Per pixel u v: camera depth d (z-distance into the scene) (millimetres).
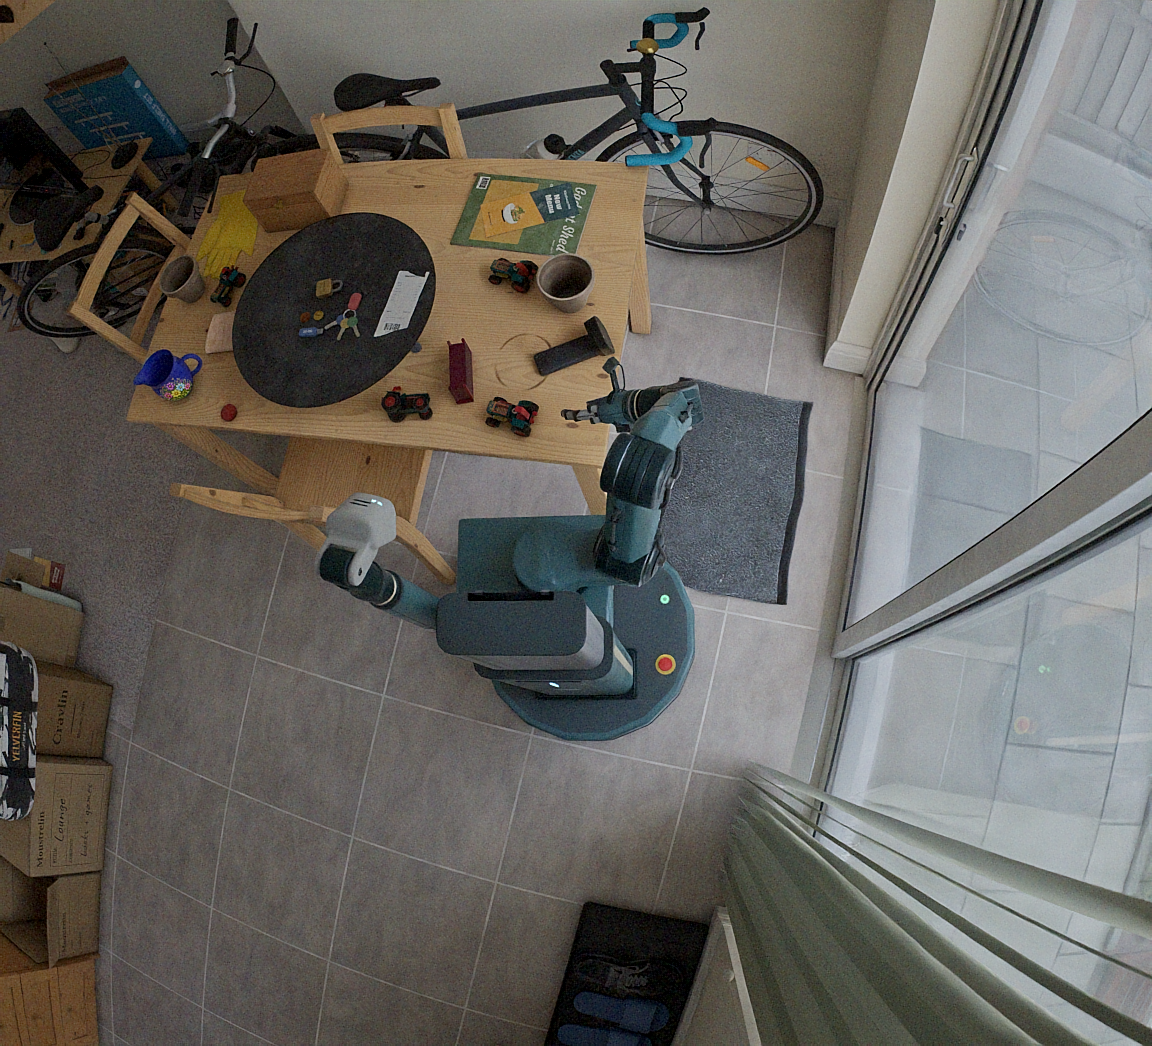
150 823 2222
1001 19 869
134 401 1748
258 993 2035
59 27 2028
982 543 999
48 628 2240
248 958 2071
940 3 925
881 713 1565
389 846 2126
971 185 1222
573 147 1965
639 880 2021
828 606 2142
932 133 1257
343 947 2057
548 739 2153
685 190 2036
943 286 1443
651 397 1329
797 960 792
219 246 1825
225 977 2058
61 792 1992
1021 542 844
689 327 2403
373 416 1638
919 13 1071
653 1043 1874
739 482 2257
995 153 1104
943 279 1446
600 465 1549
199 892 2145
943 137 1255
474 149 2511
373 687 2250
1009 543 887
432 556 2080
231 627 2353
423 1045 1946
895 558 1579
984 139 1107
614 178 1717
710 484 2268
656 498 1120
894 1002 455
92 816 2154
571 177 1732
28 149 2008
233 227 1832
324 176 1680
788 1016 777
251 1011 2019
